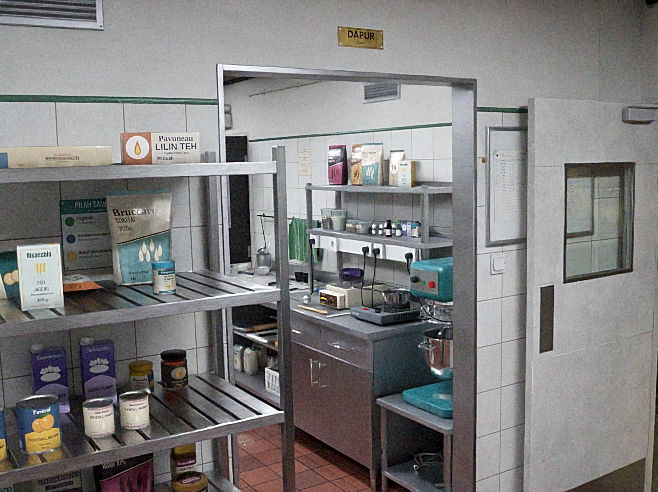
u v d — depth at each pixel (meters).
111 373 2.056
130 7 2.154
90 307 1.740
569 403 3.243
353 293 4.421
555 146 3.044
